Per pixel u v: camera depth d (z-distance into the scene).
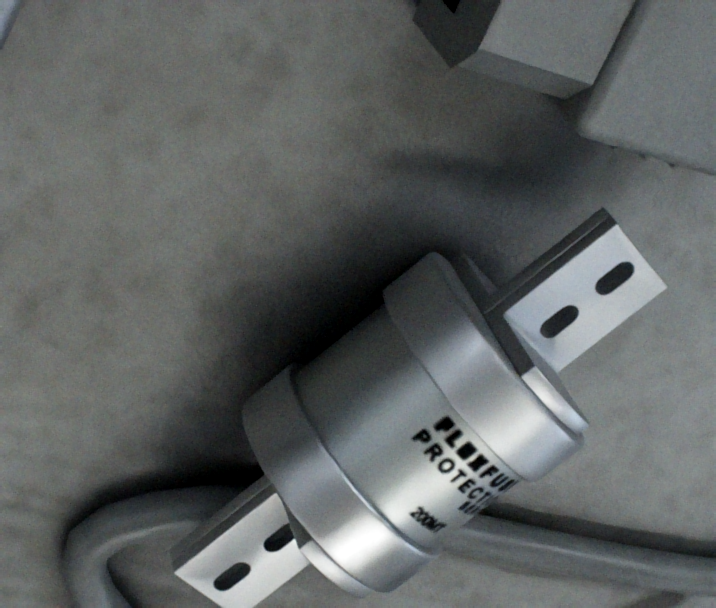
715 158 0.155
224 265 0.168
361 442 0.157
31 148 0.153
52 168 0.155
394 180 0.168
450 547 0.196
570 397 0.163
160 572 0.192
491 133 0.168
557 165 0.173
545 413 0.155
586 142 0.172
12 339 0.166
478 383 0.153
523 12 0.140
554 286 0.161
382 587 0.164
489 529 0.198
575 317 0.165
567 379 0.193
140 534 0.179
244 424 0.164
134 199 0.160
